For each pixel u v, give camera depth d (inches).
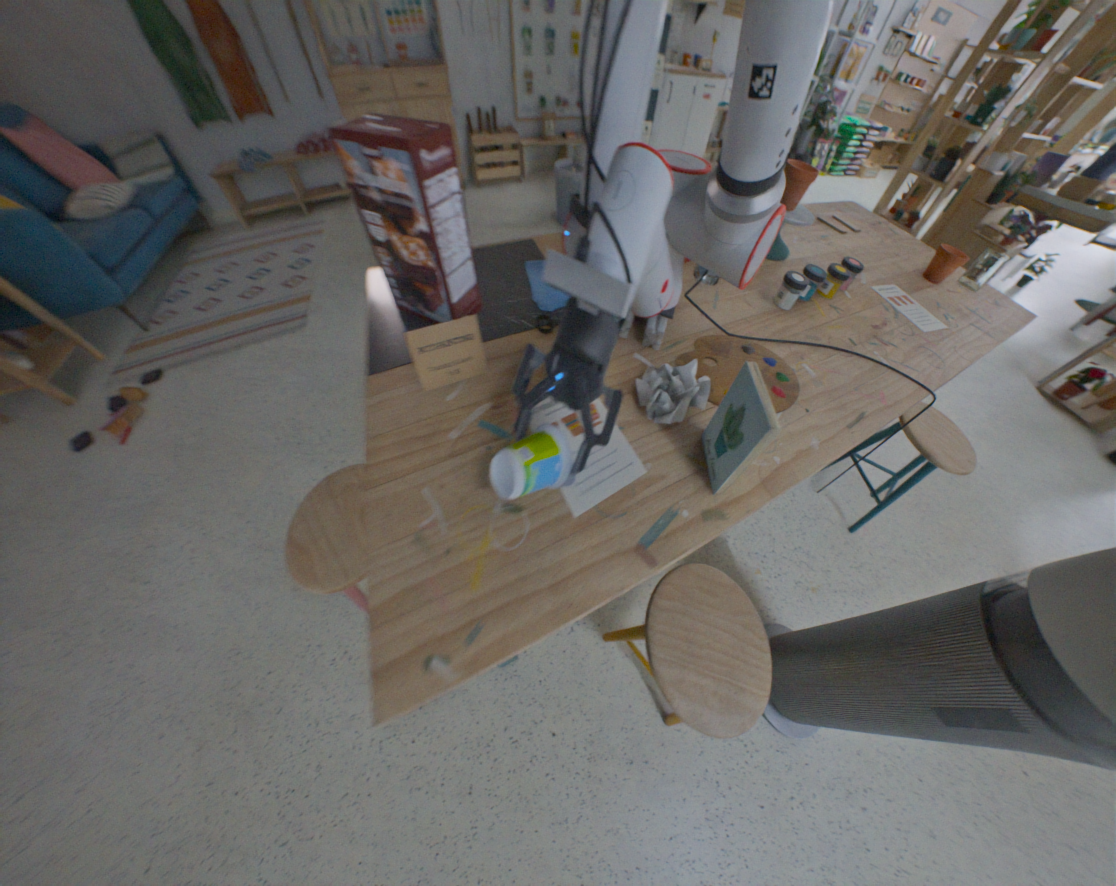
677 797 31.74
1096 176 89.96
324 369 63.16
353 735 32.85
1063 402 73.60
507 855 28.71
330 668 36.06
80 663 33.02
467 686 36.30
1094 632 12.02
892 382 24.57
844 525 50.40
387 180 17.12
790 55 10.05
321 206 108.99
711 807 31.32
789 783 32.43
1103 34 85.03
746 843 29.71
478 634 13.36
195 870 25.51
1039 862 28.28
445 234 19.37
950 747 33.88
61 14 62.12
